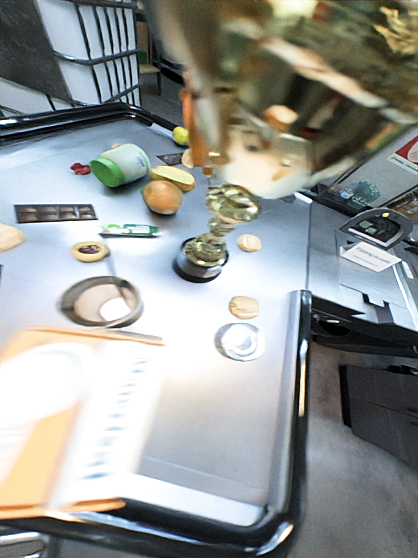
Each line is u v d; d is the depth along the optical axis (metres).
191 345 0.286
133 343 0.079
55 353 0.061
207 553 0.165
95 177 0.409
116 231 0.336
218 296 0.348
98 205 0.371
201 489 0.207
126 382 0.072
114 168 0.356
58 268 0.283
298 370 0.291
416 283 0.609
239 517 0.200
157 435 0.219
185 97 0.221
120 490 0.057
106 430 0.063
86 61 0.953
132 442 0.064
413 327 0.477
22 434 0.057
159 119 0.598
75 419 0.062
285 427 0.249
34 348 0.068
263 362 0.308
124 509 0.168
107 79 1.170
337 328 1.062
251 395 0.275
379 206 2.891
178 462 0.213
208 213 0.469
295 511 0.199
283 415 0.262
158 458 0.209
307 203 0.683
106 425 0.064
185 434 0.228
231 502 0.208
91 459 0.059
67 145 0.452
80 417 0.063
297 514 0.198
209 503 0.200
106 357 0.074
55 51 0.889
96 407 0.065
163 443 0.217
